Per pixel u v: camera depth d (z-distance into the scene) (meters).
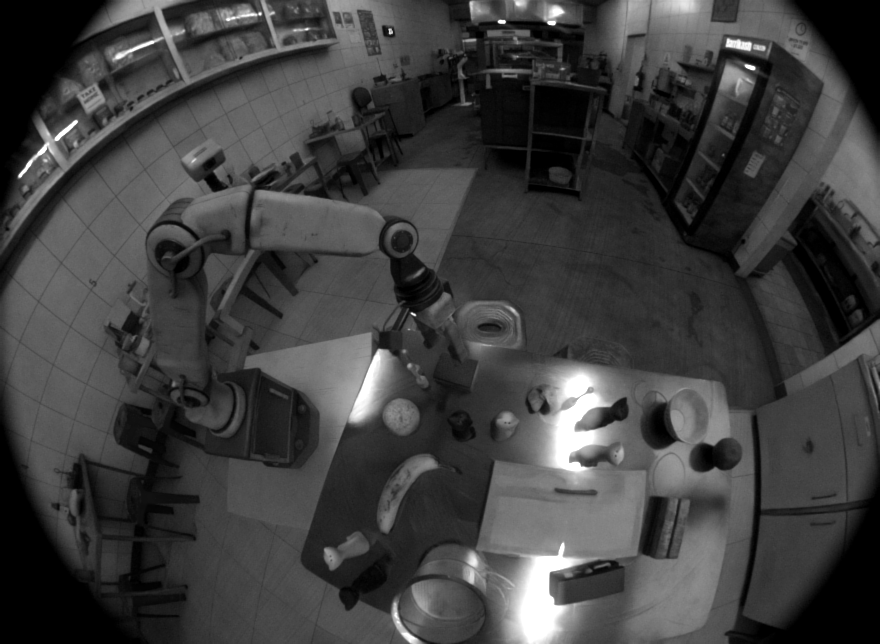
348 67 2.334
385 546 0.315
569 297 1.441
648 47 1.873
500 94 1.749
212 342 1.613
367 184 2.679
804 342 0.812
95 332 0.580
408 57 3.486
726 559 0.382
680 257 1.520
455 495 0.363
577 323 1.335
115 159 0.487
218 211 0.145
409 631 0.175
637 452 0.348
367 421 0.456
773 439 0.528
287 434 0.467
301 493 0.457
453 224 1.967
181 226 0.127
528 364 0.485
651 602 0.166
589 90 1.193
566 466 0.364
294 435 0.499
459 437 0.390
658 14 1.224
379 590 0.263
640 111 2.079
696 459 0.302
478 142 3.094
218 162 0.332
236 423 0.346
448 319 0.351
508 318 0.899
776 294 1.137
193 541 0.671
